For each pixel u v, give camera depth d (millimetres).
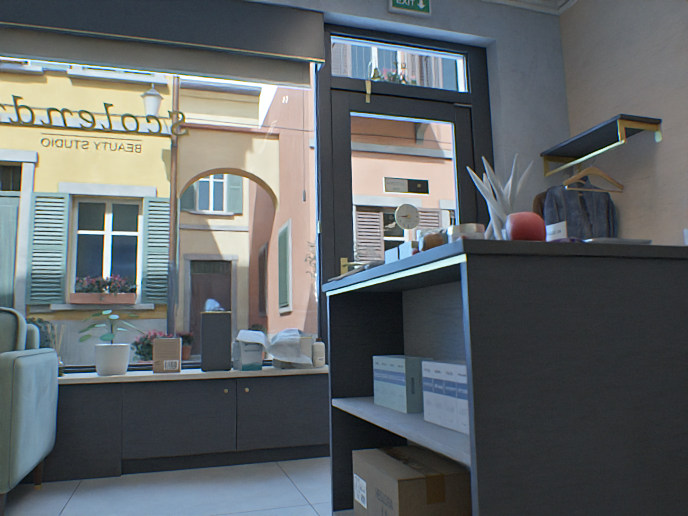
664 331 1019
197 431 2581
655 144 3039
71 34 2851
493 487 869
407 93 3517
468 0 3619
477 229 1048
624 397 970
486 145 3646
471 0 3627
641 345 997
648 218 3081
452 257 952
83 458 2420
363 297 1755
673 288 1040
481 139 3640
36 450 1957
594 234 3204
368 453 1533
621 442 956
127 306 2627
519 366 913
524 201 3533
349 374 1706
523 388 910
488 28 3637
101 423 2462
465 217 3539
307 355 2833
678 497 978
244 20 3140
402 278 1333
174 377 2563
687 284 1052
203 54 3123
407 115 3513
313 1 3271
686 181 2845
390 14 3421
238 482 2335
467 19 3595
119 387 2505
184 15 3036
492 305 913
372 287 1595
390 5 3379
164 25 2994
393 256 1387
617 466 946
